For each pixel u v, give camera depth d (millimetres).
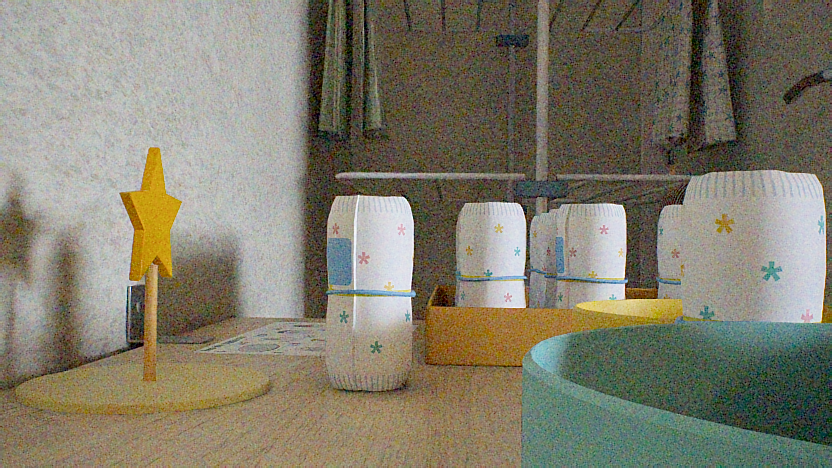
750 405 229
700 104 1337
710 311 246
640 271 1712
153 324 383
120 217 550
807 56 1074
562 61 1743
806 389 230
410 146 1756
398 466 254
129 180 565
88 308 504
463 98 1752
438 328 472
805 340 231
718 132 1299
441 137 1753
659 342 220
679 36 1313
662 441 100
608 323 316
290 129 1114
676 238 489
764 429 230
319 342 572
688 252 254
